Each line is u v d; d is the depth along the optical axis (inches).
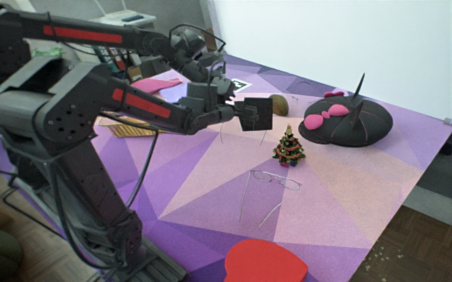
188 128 21.35
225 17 47.85
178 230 24.35
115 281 19.94
